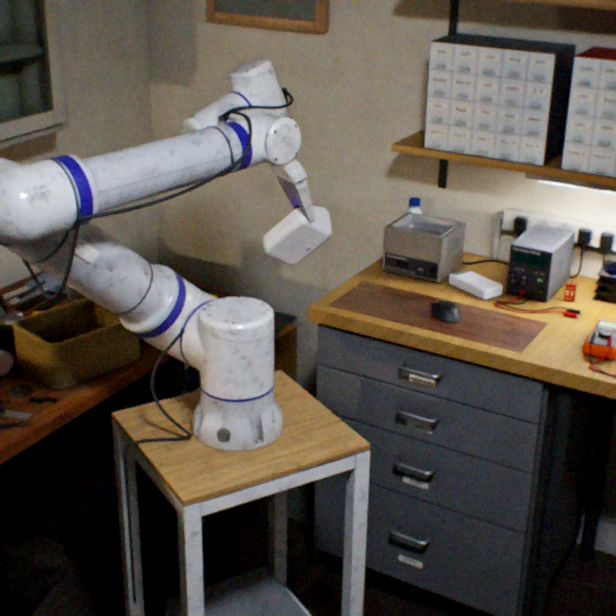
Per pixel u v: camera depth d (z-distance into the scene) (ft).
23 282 9.961
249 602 8.174
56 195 5.622
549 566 8.400
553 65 8.253
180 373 9.200
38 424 7.478
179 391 9.248
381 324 8.302
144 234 11.659
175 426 7.382
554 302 8.765
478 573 8.682
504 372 7.901
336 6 9.715
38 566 9.839
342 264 10.671
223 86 10.686
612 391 7.443
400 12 9.405
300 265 10.953
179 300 7.058
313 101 10.192
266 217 10.970
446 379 8.192
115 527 9.653
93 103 10.461
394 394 8.504
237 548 10.141
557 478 8.053
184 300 7.102
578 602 9.467
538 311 8.585
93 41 10.268
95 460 9.473
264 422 7.114
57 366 7.872
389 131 9.872
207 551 10.088
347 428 7.388
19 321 8.185
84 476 9.635
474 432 8.225
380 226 10.281
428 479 8.619
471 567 8.699
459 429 8.289
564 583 9.712
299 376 11.477
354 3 9.610
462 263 9.528
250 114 6.833
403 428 8.574
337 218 10.511
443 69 8.745
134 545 7.943
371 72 9.759
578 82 8.195
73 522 9.960
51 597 9.432
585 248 9.255
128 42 10.726
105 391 8.068
